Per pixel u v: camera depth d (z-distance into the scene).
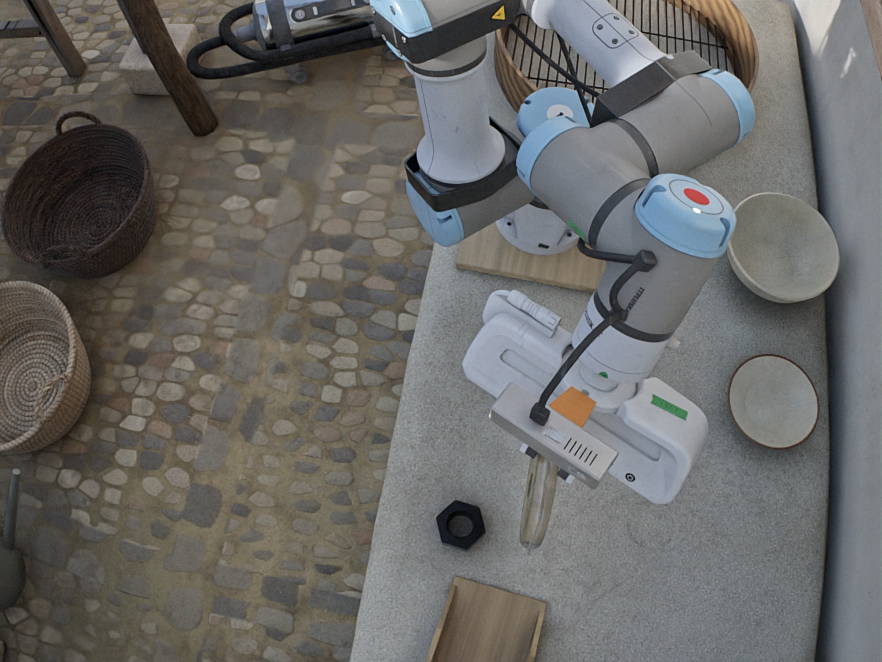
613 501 0.809
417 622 0.761
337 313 1.780
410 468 0.828
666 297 0.439
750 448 0.828
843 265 0.903
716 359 0.873
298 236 1.866
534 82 1.045
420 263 1.829
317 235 1.866
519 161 0.507
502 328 0.540
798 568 0.770
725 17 1.042
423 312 0.903
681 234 0.410
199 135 1.999
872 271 0.813
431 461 0.831
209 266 1.837
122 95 2.083
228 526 1.581
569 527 0.799
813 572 0.768
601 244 0.460
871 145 0.837
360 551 1.559
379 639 0.754
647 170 0.480
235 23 2.186
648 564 0.780
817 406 0.819
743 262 0.913
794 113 1.025
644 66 0.508
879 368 0.765
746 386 0.848
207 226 1.885
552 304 0.905
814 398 0.825
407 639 0.754
